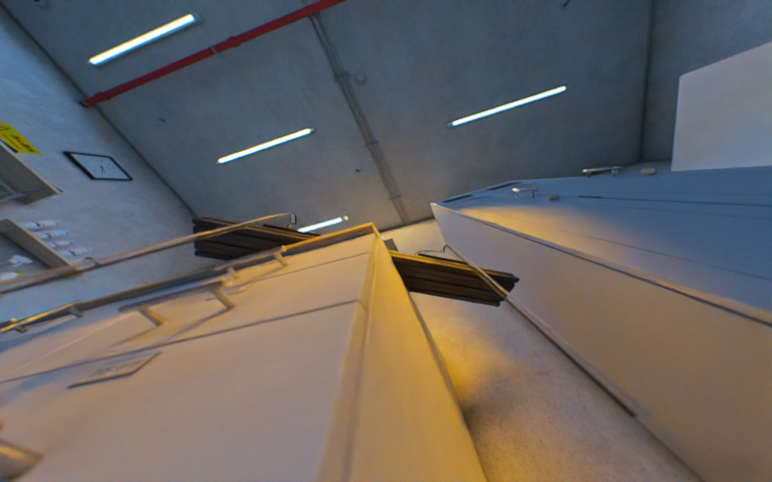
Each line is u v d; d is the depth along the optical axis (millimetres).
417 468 124
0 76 1601
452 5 1805
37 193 1418
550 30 1881
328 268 265
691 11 1647
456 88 2069
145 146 2286
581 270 344
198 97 2090
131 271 1827
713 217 318
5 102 1568
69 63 1966
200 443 84
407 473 110
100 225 1768
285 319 166
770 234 250
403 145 2296
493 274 496
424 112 2158
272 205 2591
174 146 2288
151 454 85
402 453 115
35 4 1788
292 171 2412
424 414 186
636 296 271
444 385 385
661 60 1905
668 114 2013
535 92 2087
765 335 175
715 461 267
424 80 2039
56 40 1892
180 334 196
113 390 138
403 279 500
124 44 1907
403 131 2235
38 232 1394
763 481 224
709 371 227
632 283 268
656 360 284
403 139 2270
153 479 76
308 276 257
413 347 269
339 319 143
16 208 1411
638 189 528
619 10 1825
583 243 351
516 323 674
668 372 275
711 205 353
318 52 1940
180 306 289
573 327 439
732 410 223
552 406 438
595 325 370
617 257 290
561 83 2056
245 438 81
